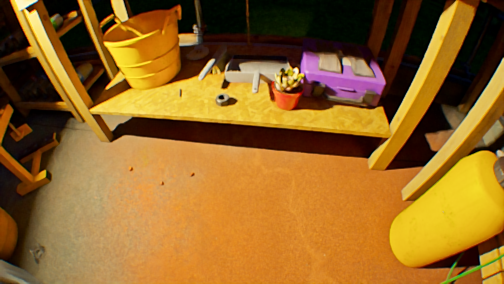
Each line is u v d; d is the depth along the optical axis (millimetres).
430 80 475
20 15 536
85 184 817
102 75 1353
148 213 744
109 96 848
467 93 952
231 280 598
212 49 1042
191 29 7641
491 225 270
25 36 739
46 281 521
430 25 9115
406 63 1092
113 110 786
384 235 652
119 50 682
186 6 9725
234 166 869
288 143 936
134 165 881
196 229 709
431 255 445
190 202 774
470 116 409
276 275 604
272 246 666
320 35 7026
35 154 884
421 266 525
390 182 784
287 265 623
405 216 579
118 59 727
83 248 635
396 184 775
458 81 1010
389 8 737
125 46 668
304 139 946
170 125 1027
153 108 778
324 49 804
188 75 903
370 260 603
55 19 793
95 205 755
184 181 831
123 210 748
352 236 665
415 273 542
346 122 703
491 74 786
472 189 320
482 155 341
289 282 587
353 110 739
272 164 869
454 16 327
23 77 1159
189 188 811
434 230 421
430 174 579
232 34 1222
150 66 769
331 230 687
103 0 14660
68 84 686
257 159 887
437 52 411
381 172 817
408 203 717
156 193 797
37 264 551
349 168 840
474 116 393
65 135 1013
